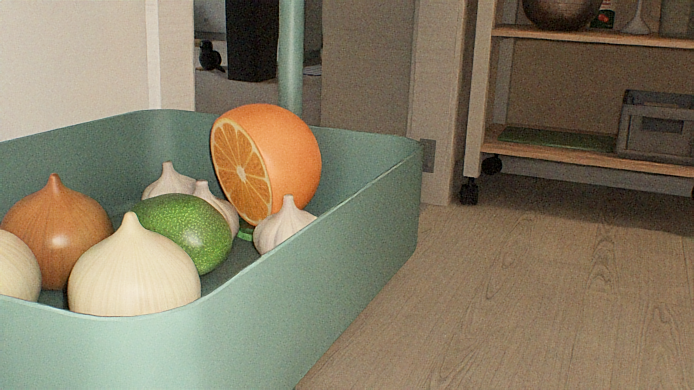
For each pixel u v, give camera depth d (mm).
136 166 661
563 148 1933
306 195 570
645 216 1950
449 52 1848
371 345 1196
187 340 277
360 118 2031
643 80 2122
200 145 665
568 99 2212
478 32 1834
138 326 264
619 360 1183
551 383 1105
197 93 3628
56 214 465
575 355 1193
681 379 1133
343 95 2032
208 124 657
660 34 1944
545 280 1493
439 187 1948
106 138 617
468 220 1853
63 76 592
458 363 1151
